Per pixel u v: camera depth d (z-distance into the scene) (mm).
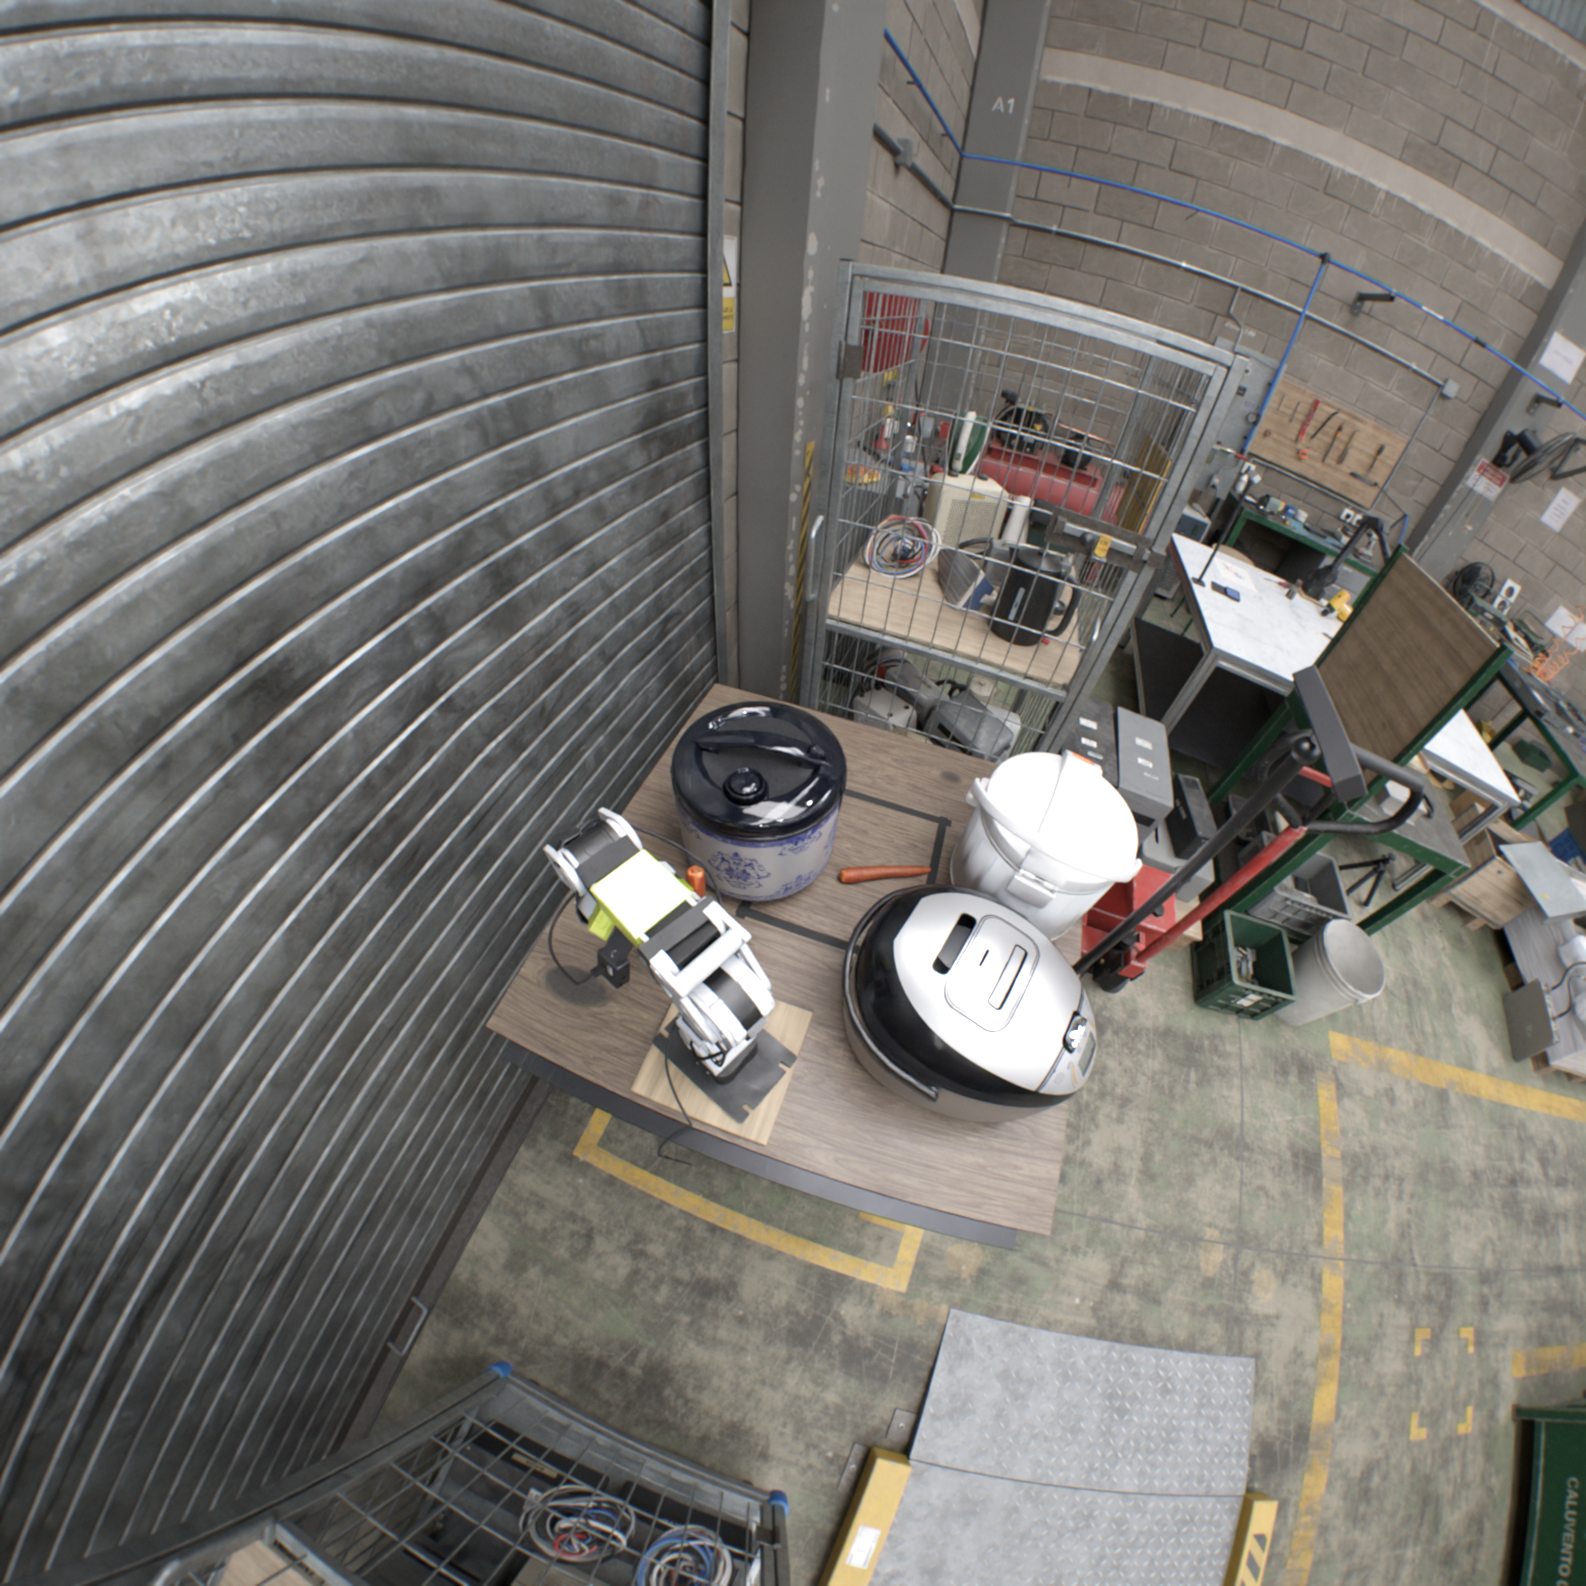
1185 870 575
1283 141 1534
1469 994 1648
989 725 1698
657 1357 962
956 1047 586
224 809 448
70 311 154
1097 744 1623
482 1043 1071
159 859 381
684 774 778
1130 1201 1245
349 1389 698
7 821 227
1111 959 1483
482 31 276
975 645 1261
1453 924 1906
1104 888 751
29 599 212
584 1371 915
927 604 1365
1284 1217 1169
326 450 431
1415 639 1052
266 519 400
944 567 1419
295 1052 594
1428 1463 559
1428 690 987
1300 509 3101
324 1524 504
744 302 1116
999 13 1488
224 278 249
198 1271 412
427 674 695
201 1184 437
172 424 274
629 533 1043
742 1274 1114
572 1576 344
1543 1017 1336
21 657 219
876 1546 650
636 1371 933
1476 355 1761
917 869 983
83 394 194
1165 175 1991
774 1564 489
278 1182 567
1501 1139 1206
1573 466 1748
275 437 372
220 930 467
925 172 1867
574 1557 475
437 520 614
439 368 510
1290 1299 1007
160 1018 393
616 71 443
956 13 1299
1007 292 665
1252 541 3444
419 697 695
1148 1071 1499
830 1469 814
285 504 413
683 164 662
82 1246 262
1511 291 1371
